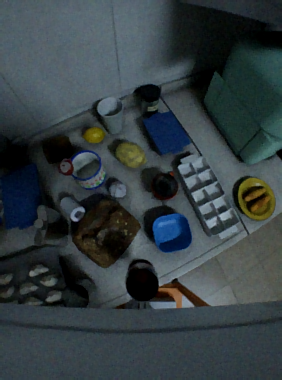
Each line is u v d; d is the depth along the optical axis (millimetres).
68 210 496
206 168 591
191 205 561
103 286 492
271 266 1243
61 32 355
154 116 598
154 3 372
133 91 638
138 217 552
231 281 1224
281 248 1281
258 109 435
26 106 489
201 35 513
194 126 650
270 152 516
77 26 358
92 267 509
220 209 551
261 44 363
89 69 482
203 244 524
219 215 522
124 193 549
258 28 533
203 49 573
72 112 600
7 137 548
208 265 1267
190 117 663
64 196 575
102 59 471
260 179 564
